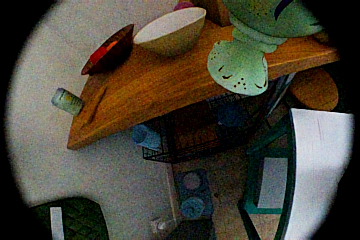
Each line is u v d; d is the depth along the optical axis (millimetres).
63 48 297
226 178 847
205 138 996
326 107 219
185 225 701
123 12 301
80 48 368
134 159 642
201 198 850
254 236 248
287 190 171
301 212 116
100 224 232
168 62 207
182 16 189
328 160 123
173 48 170
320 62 106
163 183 841
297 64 118
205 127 533
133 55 291
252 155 655
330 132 137
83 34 316
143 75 220
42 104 218
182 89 167
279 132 290
